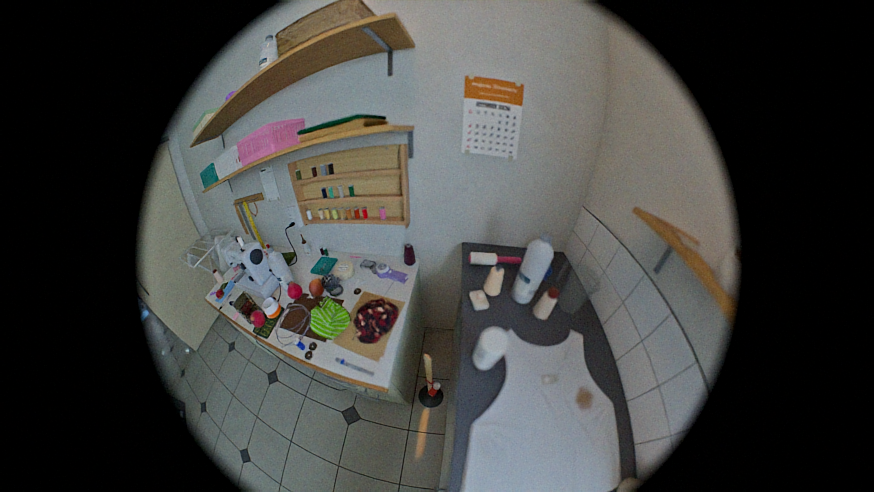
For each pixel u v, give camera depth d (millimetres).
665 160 193
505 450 245
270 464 360
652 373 202
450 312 1232
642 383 222
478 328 515
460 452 253
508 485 172
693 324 123
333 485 425
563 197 658
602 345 421
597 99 355
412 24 284
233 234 1013
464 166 648
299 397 864
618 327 394
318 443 640
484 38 310
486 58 366
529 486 159
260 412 646
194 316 777
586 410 276
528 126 510
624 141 335
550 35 238
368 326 582
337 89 452
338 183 718
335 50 270
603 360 380
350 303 710
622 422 206
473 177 672
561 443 227
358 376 483
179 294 600
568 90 375
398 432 816
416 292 962
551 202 684
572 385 342
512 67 373
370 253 972
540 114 470
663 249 249
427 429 845
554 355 426
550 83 379
